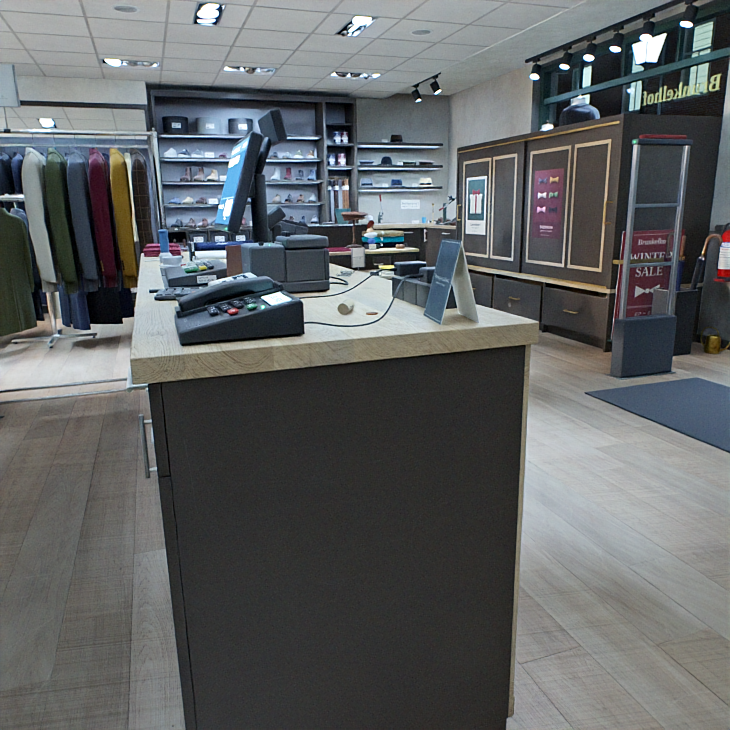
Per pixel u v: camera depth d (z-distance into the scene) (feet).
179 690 4.968
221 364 2.984
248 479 3.201
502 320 3.595
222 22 16.173
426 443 3.510
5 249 16.556
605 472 8.841
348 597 3.573
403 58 20.469
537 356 15.674
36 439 10.567
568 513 7.696
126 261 11.207
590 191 16.075
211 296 3.460
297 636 3.518
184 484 3.093
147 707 4.804
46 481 8.900
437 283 3.663
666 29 17.271
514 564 3.935
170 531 3.130
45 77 22.118
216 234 25.573
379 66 21.568
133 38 17.506
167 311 4.153
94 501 8.256
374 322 3.584
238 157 5.644
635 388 12.698
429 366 3.403
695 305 15.316
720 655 5.237
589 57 18.928
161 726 4.624
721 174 15.713
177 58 19.863
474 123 26.956
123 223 11.068
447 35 17.817
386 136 28.370
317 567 3.459
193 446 3.064
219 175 26.303
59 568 6.713
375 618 3.671
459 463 3.617
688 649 5.314
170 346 3.072
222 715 3.473
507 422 3.664
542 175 17.932
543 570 6.504
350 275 6.070
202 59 20.076
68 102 22.529
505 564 3.910
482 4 15.134
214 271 5.418
